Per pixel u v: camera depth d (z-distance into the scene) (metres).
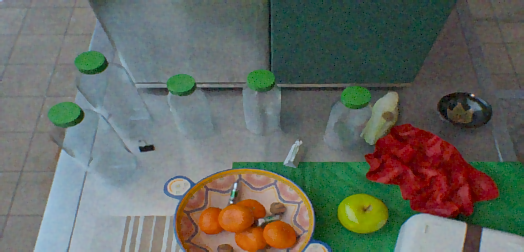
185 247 0.742
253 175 0.821
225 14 0.750
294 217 0.808
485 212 0.836
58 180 0.882
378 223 0.767
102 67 0.729
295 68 0.900
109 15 0.754
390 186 0.865
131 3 0.727
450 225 0.753
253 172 0.815
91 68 0.719
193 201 0.804
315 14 0.749
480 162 0.889
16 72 2.070
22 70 2.075
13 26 2.220
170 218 0.838
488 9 2.235
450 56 1.031
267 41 0.821
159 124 0.947
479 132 0.926
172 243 0.813
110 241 0.817
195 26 0.780
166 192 0.787
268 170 0.807
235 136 0.929
